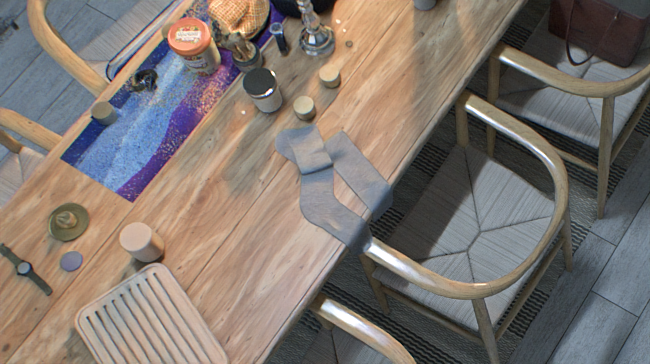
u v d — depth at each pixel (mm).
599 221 2639
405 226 2155
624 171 2691
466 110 1982
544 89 2294
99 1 2932
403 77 1932
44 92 2811
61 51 2034
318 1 1938
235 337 1728
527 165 2701
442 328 2518
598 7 2103
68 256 1784
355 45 1962
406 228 2153
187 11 1996
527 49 2332
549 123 2243
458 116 2050
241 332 1731
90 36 2884
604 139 2178
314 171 1841
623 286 2567
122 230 1717
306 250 1791
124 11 2917
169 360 1692
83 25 2900
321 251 1790
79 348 1723
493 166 2197
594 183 2677
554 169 1913
